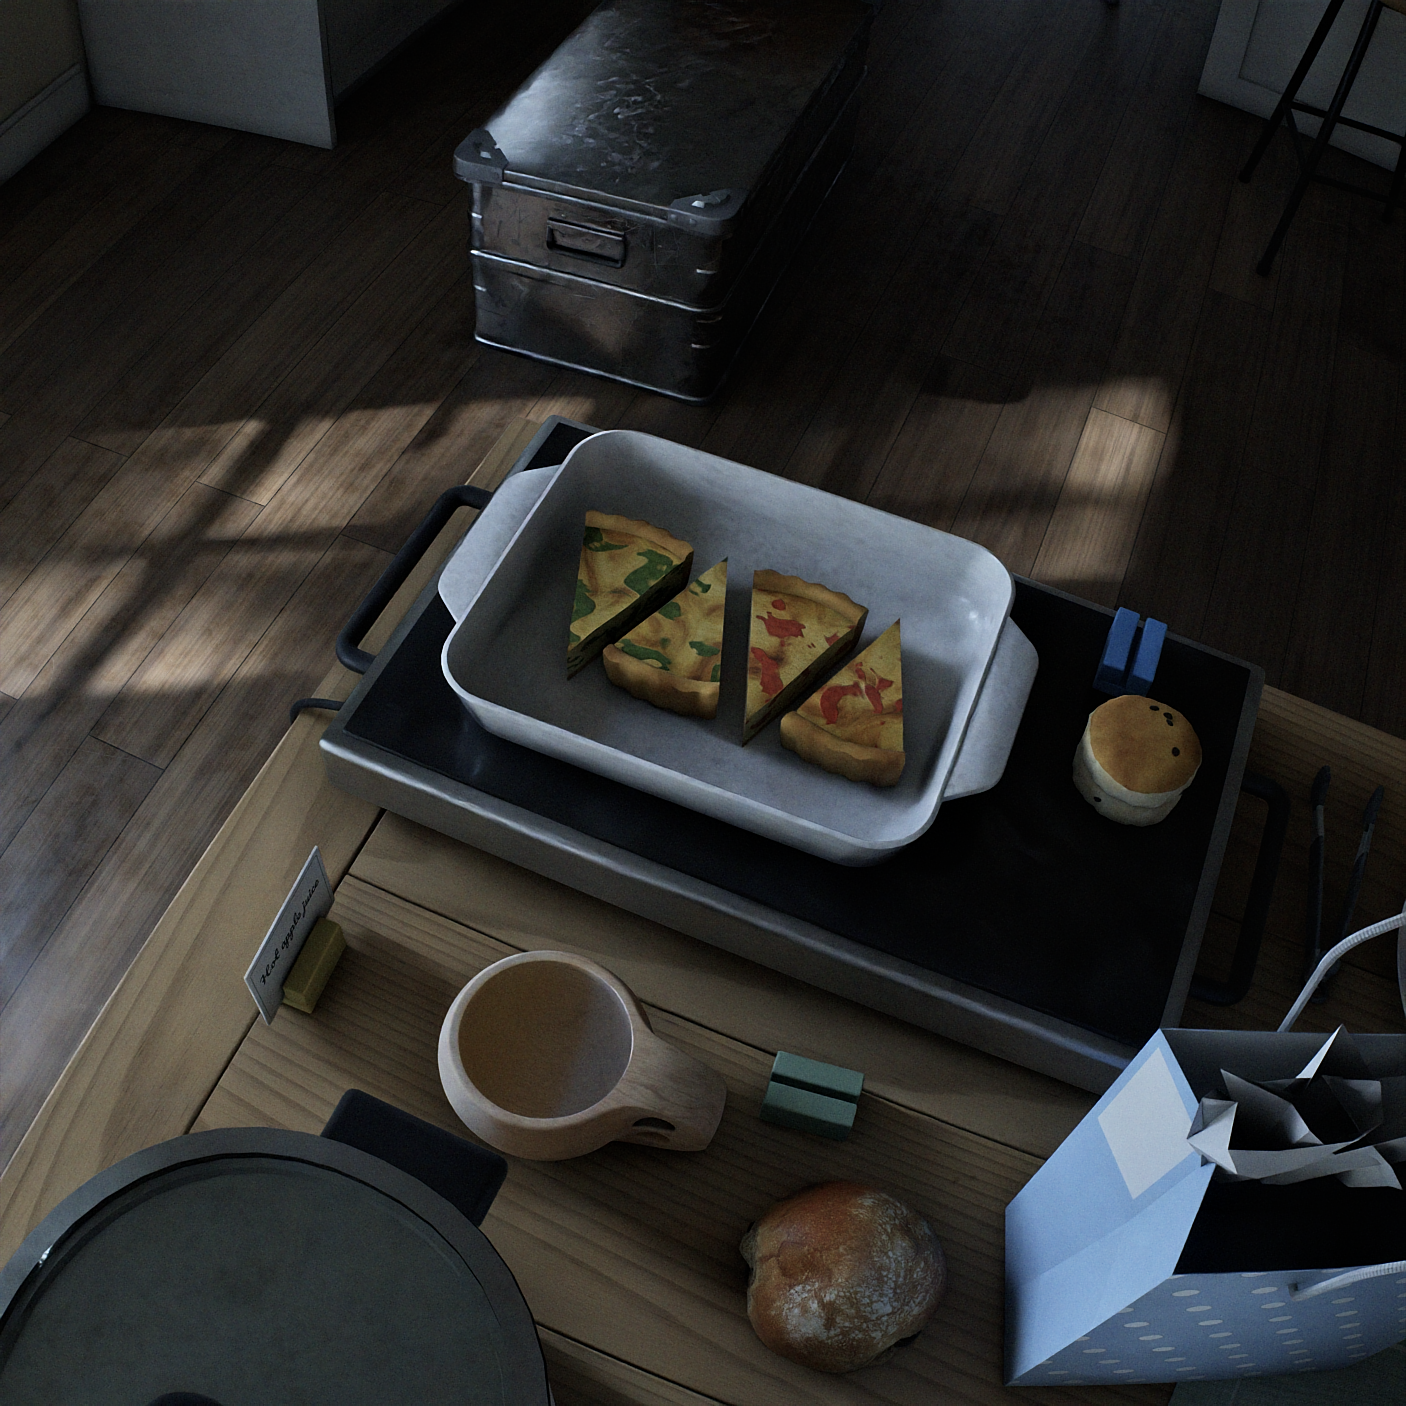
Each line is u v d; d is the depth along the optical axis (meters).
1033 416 2.182
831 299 2.313
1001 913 0.781
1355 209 2.624
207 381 2.146
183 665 1.842
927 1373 0.698
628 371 2.147
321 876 0.793
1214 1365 0.652
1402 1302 0.549
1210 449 2.170
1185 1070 0.577
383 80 2.661
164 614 1.888
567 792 0.811
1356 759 0.930
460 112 2.594
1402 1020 0.820
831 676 0.858
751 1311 0.692
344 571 1.942
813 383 2.194
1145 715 0.808
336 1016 0.796
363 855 0.855
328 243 2.348
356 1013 0.797
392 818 0.870
